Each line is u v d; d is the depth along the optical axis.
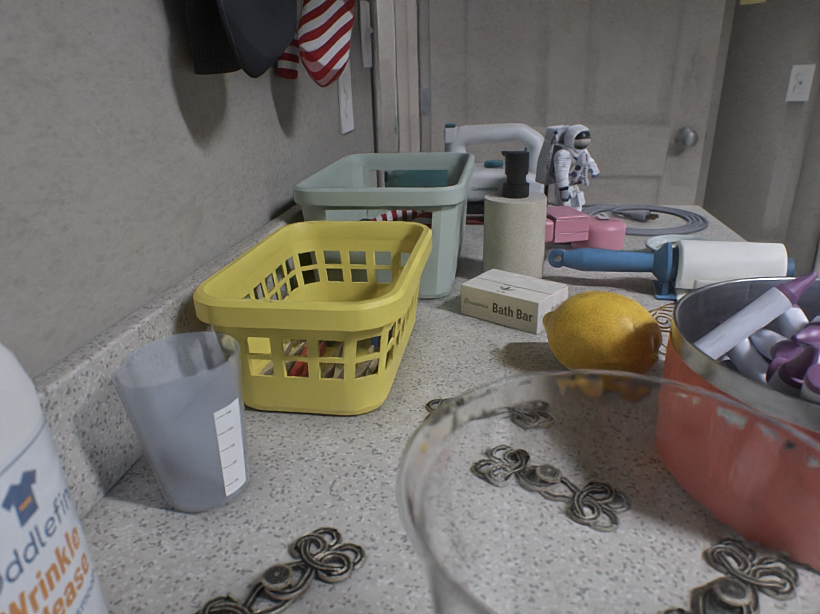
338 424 0.446
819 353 0.286
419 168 0.876
